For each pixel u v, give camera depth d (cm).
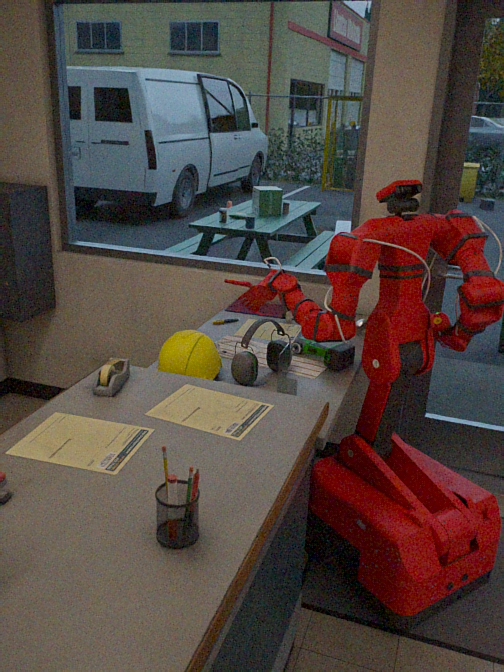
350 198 1214.9
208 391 178.2
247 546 117.0
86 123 837.3
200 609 102.2
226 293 308.6
